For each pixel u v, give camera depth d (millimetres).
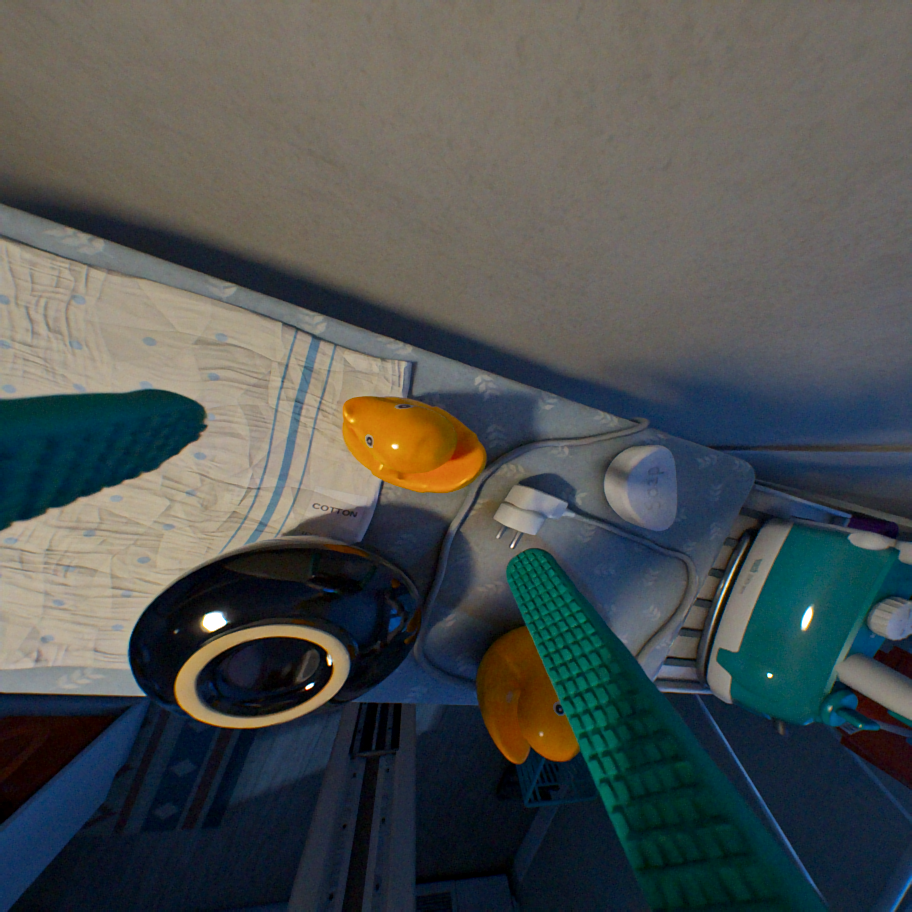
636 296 207
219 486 160
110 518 153
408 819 384
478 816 1420
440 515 195
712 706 1035
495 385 190
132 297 141
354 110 134
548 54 101
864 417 297
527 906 1365
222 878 1172
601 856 1167
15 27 136
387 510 187
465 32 101
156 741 1031
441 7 96
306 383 164
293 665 124
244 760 1113
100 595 158
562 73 105
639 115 111
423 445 103
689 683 300
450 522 198
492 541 207
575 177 138
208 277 150
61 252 135
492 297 254
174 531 160
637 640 252
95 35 130
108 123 175
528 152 133
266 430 163
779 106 99
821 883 712
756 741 904
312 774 1189
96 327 140
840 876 693
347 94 128
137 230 295
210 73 134
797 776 807
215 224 251
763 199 128
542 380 433
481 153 138
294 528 175
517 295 242
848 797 724
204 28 118
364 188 175
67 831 815
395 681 207
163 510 158
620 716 51
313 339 160
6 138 211
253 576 121
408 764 451
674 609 257
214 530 164
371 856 352
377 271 259
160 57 133
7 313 133
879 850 663
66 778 721
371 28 106
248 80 133
